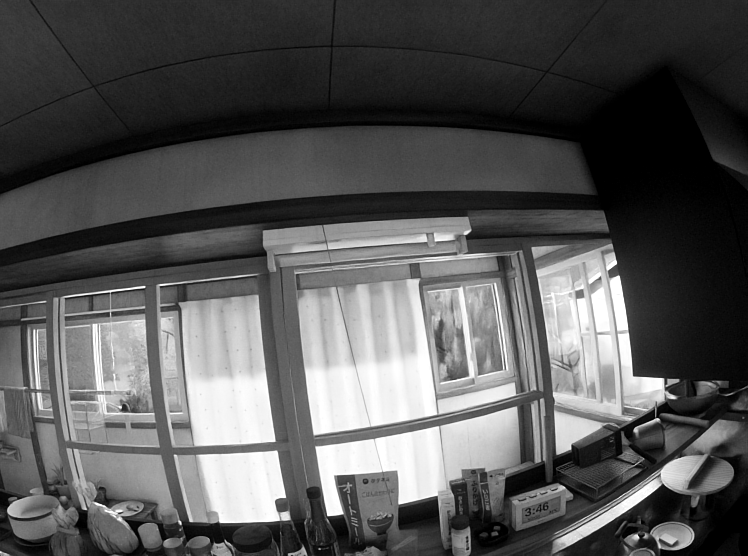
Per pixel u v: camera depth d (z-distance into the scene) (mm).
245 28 400
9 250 495
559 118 729
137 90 457
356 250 713
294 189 633
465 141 718
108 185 572
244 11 367
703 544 538
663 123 498
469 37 472
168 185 595
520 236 970
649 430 749
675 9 297
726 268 407
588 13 376
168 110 540
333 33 448
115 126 527
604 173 722
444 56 522
